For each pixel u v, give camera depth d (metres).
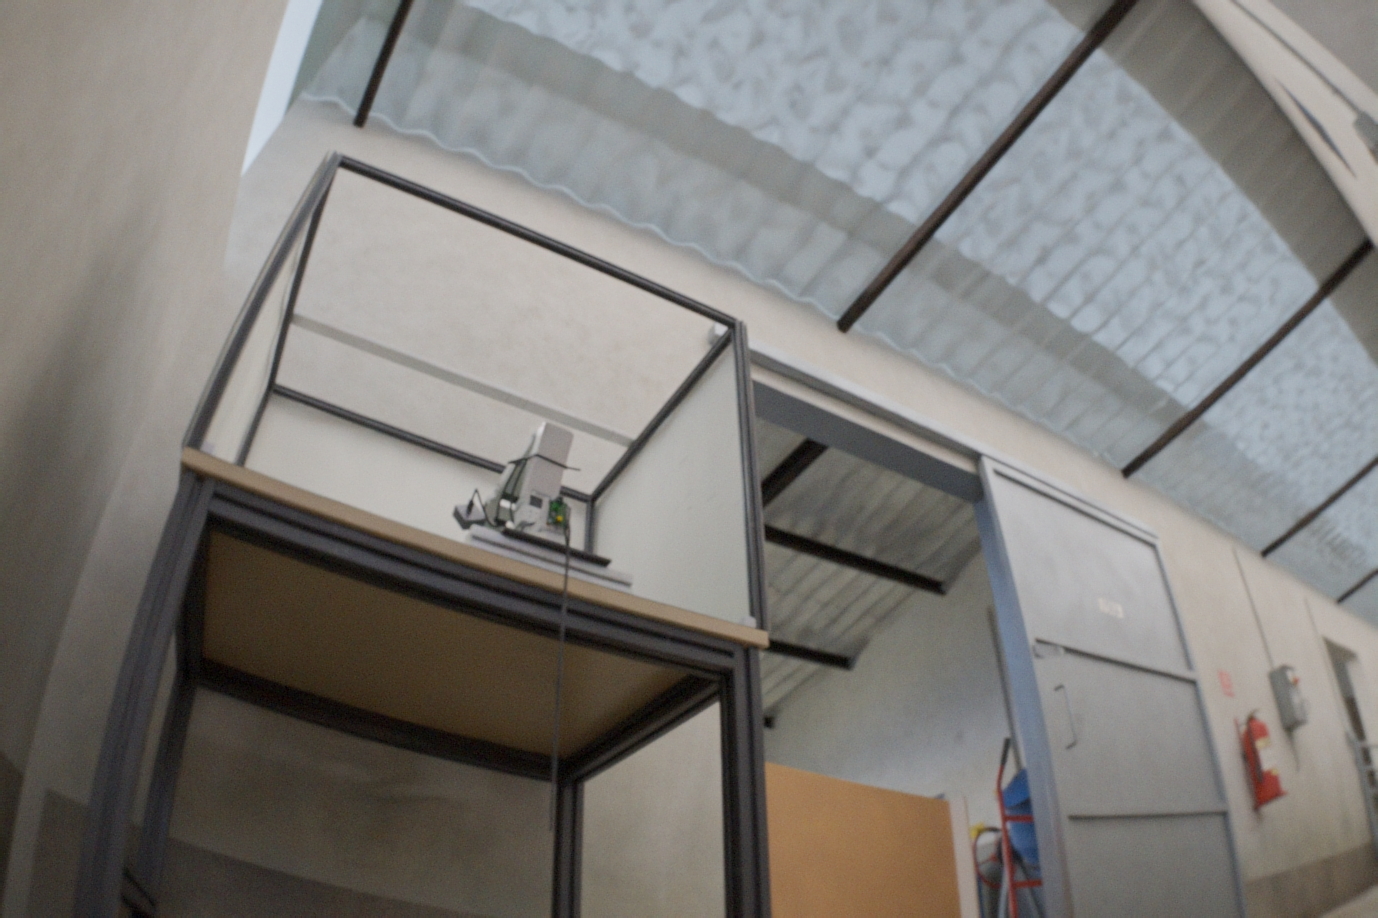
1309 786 3.504
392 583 1.006
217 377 0.978
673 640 1.165
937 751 5.354
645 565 1.720
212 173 1.469
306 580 1.088
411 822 1.449
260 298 1.089
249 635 1.232
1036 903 3.655
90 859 0.583
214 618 1.193
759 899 0.976
